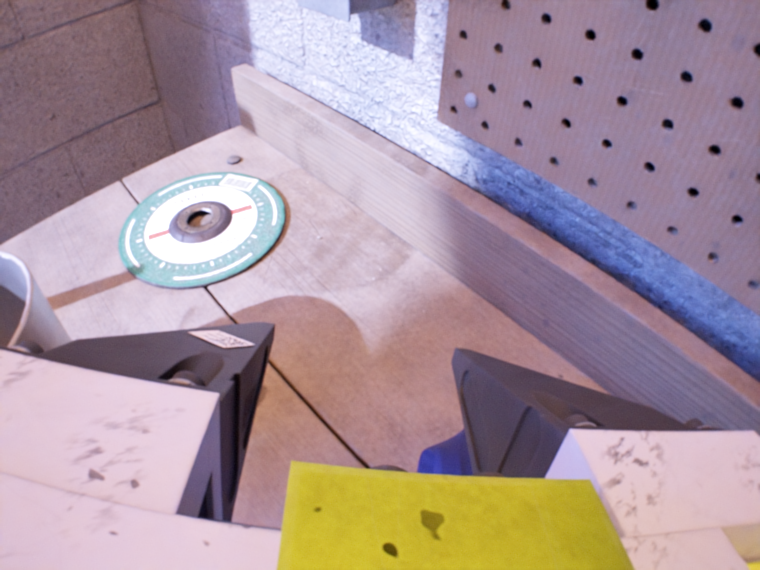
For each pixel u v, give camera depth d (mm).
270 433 269
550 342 312
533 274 293
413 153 380
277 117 437
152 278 344
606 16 188
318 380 295
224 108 619
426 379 298
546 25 213
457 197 314
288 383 300
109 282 345
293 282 351
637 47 185
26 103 631
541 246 284
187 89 693
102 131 766
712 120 176
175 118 809
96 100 724
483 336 322
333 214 405
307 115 396
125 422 50
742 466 60
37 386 51
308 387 291
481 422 103
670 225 219
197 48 589
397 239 386
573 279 269
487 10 233
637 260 274
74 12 606
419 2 292
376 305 338
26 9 549
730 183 183
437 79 319
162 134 864
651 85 190
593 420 76
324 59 401
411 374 300
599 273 270
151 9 648
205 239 372
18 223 729
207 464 55
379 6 295
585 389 98
